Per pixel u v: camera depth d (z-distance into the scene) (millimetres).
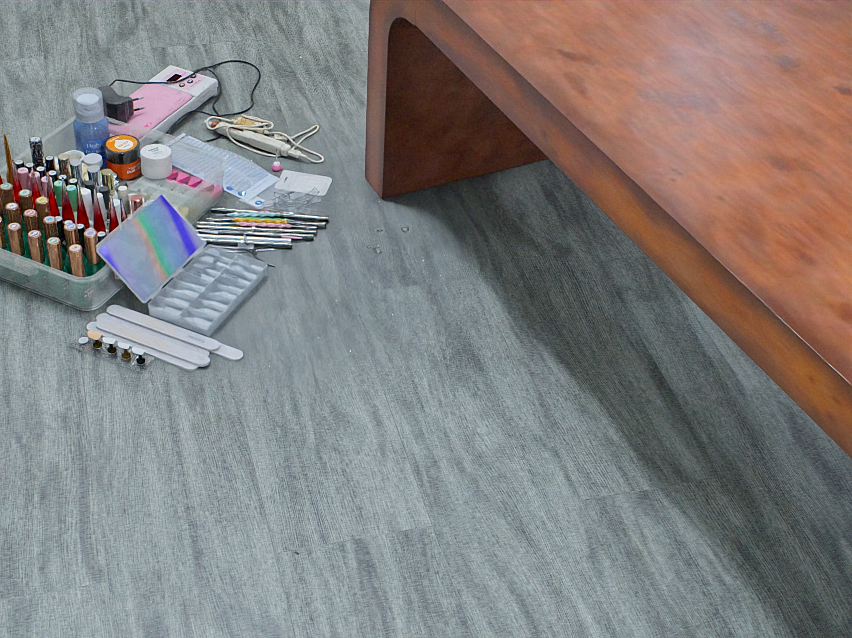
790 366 1316
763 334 1342
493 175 2226
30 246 1892
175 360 1836
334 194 2162
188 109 2303
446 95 2089
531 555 1609
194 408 1773
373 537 1619
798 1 1837
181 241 1982
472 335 1913
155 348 1847
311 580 1565
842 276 1368
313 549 1600
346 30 2581
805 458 1757
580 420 1790
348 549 1603
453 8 1774
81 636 1491
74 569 1561
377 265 2026
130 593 1538
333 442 1737
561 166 1617
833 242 1413
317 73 2451
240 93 2385
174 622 1511
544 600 1559
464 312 1951
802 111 1614
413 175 2154
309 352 1868
